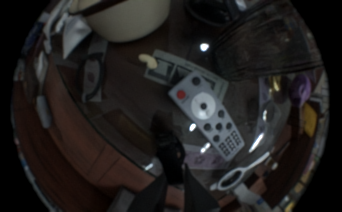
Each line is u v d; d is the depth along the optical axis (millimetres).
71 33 73
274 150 392
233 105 146
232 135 117
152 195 56
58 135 287
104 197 326
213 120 113
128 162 322
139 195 54
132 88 134
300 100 88
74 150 304
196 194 57
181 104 108
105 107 134
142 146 146
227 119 114
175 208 376
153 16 70
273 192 237
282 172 301
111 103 134
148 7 54
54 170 166
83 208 145
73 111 281
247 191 1022
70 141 297
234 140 119
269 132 164
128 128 140
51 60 222
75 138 296
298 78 97
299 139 286
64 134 290
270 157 397
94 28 56
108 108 134
